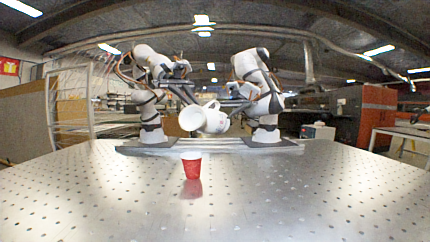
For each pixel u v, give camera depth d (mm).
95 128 1390
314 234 214
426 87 4514
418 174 343
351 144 2182
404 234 131
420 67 3741
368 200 290
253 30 3613
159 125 872
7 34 1595
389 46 3018
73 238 151
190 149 802
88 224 205
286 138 1061
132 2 2178
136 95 735
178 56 7267
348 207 283
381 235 155
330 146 901
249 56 679
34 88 1134
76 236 159
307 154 764
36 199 219
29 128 1073
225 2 2876
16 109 1048
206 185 460
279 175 530
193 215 303
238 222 280
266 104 611
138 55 631
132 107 2847
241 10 3223
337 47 3805
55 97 1172
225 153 815
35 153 1091
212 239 224
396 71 4923
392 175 395
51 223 166
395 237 135
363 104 1936
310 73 4130
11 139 1063
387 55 3955
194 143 905
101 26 3262
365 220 217
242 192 417
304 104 3913
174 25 3209
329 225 234
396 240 126
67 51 3475
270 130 890
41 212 184
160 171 551
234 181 491
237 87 523
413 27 1842
